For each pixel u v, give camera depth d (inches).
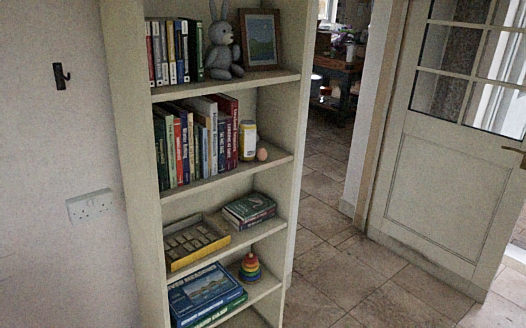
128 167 47.08
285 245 64.87
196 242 55.80
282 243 65.42
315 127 199.05
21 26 38.25
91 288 54.86
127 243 56.23
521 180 75.69
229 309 61.13
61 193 47.01
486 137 78.87
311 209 124.34
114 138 49.04
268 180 64.10
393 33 91.22
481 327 83.05
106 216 52.31
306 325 81.23
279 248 66.51
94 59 43.98
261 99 60.21
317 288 91.50
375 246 107.82
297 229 113.62
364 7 333.58
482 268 86.41
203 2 49.02
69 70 42.64
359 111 108.92
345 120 198.99
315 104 210.23
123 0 35.72
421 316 85.07
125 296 59.57
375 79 102.21
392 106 96.27
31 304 49.61
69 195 47.77
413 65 87.42
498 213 80.71
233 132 49.58
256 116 62.34
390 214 103.45
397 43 90.55
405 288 92.96
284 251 65.54
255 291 65.91
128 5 35.10
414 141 92.49
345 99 192.23
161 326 53.06
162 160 43.80
